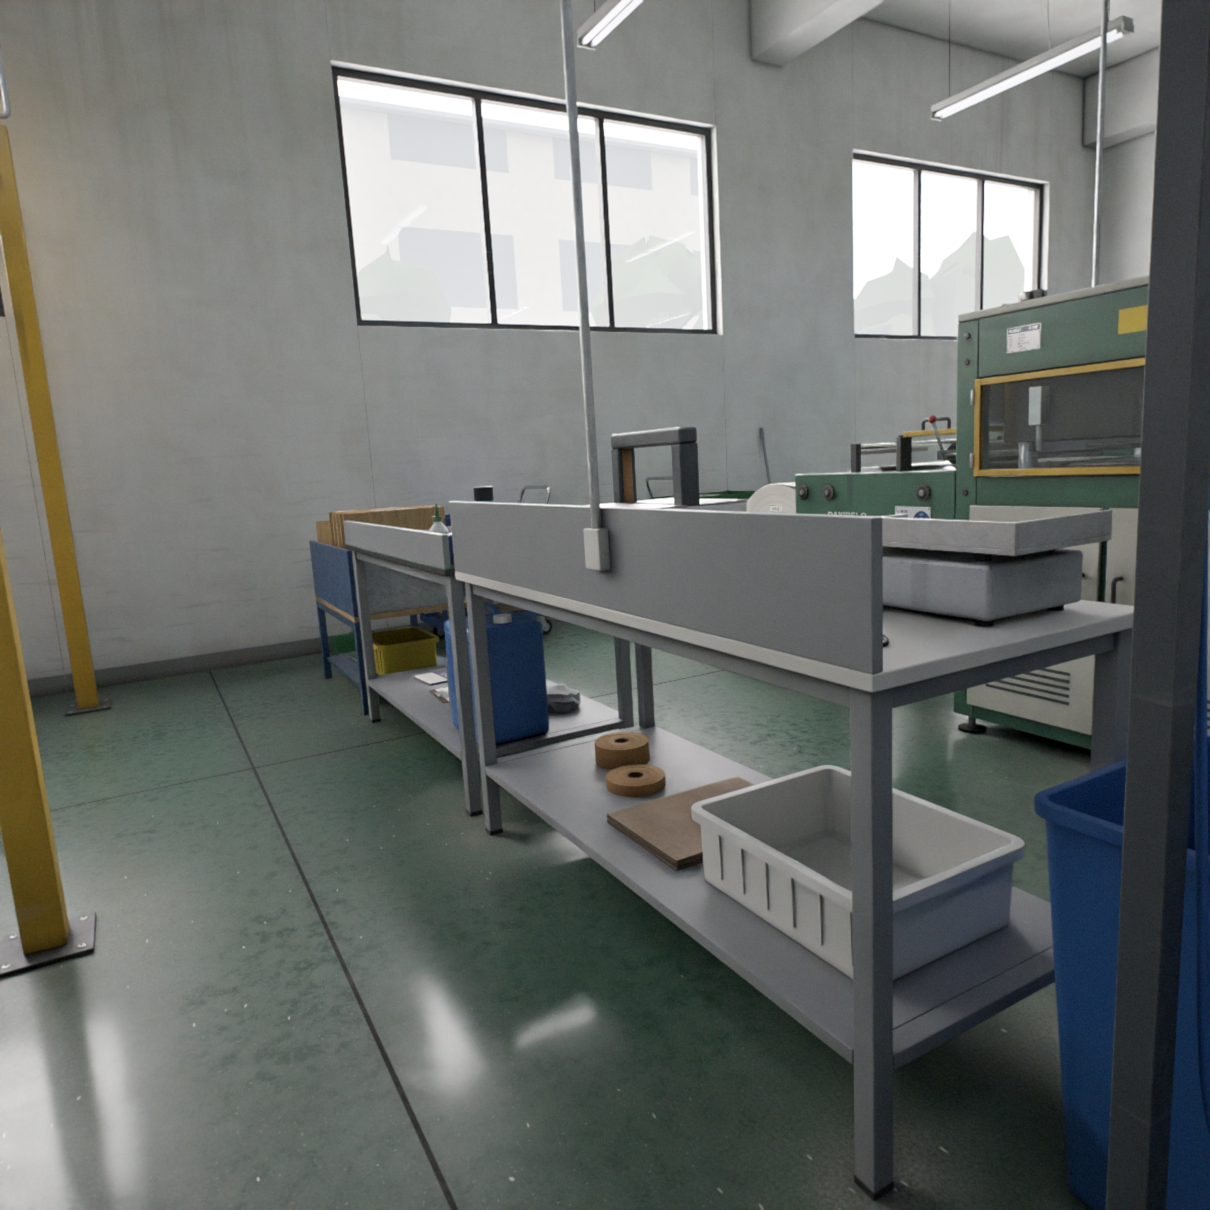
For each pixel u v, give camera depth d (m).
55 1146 1.427
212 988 1.848
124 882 2.370
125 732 3.832
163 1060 1.625
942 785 2.710
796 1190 1.258
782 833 1.849
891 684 1.095
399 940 1.994
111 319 4.574
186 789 3.068
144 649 4.834
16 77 4.260
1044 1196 1.225
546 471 5.928
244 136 4.782
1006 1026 1.583
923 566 1.378
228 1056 1.626
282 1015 1.740
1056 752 2.934
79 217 4.453
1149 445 0.760
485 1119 1.431
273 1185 1.322
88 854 2.567
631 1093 1.470
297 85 4.884
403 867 2.363
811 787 1.879
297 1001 1.784
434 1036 1.648
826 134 6.784
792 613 1.193
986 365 2.929
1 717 1.923
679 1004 1.702
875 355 7.316
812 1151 1.327
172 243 4.672
